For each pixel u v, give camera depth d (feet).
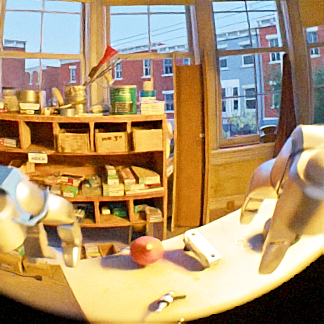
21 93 4.749
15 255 3.418
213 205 6.625
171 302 0.780
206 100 6.797
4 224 0.467
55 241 4.860
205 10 7.880
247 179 6.729
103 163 5.161
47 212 0.744
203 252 1.159
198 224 5.607
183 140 6.741
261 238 1.275
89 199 4.071
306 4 7.187
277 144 6.467
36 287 2.777
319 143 0.453
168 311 0.699
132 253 1.213
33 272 3.223
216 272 1.016
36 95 4.894
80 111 4.813
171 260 1.251
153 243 1.233
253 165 6.801
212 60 7.565
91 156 5.158
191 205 5.909
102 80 7.392
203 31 7.759
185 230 5.520
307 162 0.396
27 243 0.684
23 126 4.272
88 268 1.158
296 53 7.229
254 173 0.783
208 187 5.780
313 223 0.299
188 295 0.827
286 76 7.160
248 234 1.414
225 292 0.784
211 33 7.731
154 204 4.937
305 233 0.306
